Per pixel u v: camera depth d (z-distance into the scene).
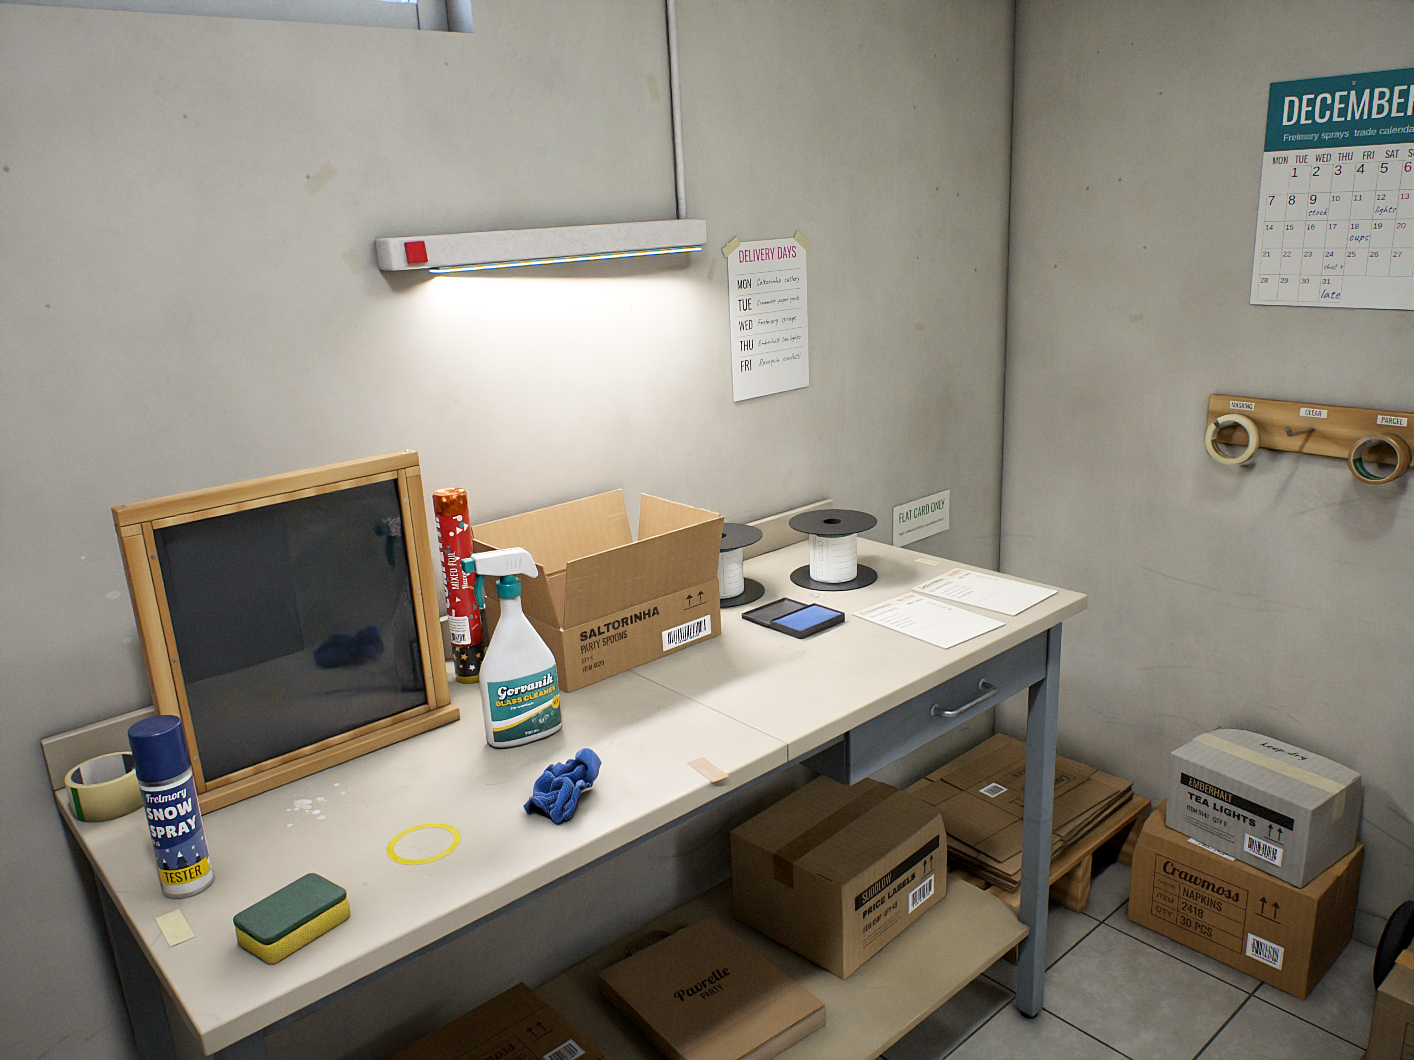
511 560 1.413
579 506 1.870
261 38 1.421
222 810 1.342
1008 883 2.290
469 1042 1.648
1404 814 2.207
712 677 1.648
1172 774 2.318
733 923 2.153
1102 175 2.380
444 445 1.708
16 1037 1.451
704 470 2.083
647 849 2.173
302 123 1.475
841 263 2.227
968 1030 2.140
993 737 2.854
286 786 1.391
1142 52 2.255
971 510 2.702
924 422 2.509
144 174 1.361
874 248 2.285
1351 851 2.241
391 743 1.485
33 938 1.442
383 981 1.819
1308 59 2.028
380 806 1.333
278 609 1.387
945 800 2.560
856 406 2.341
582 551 1.869
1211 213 2.225
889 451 2.444
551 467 1.850
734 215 2.014
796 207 2.114
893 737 1.662
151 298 1.393
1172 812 2.338
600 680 1.655
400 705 1.529
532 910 2.005
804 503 2.289
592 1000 1.963
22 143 1.271
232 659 1.360
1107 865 2.636
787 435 2.217
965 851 2.367
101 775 1.393
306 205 1.499
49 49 1.271
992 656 1.732
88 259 1.338
